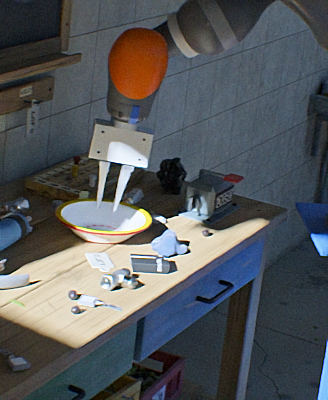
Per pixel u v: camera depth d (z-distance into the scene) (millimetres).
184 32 2572
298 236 5173
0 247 2517
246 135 4340
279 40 4394
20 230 2591
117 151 2637
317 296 4693
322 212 2995
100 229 2734
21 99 2908
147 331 2478
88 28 3153
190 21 2538
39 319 2268
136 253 2635
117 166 3102
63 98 3130
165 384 3027
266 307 4539
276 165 4702
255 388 3915
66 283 2440
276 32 4347
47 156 3132
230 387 3139
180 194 3044
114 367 2378
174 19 2593
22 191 2936
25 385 2038
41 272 2479
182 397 3168
